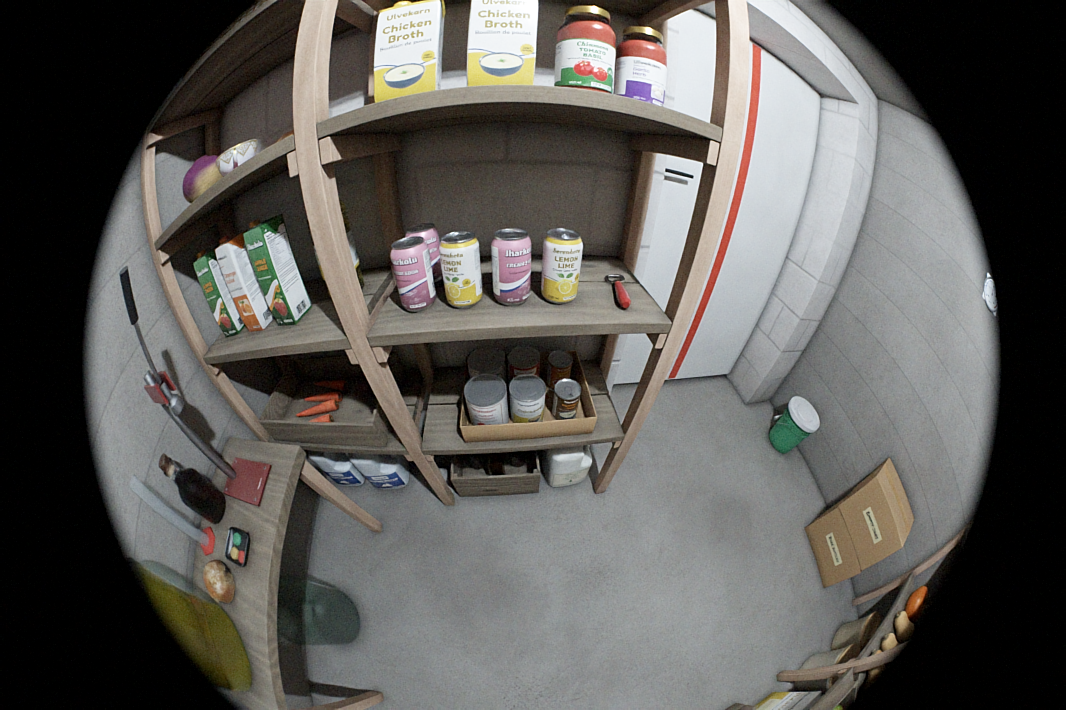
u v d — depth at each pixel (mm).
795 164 636
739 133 243
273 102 233
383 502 913
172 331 245
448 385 824
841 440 813
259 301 402
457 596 699
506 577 766
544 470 1040
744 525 858
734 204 793
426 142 446
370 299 500
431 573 746
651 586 733
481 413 644
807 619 444
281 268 368
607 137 483
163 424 198
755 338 1249
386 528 839
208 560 188
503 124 447
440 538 846
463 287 439
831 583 489
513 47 206
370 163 446
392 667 452
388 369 506
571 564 808
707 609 632
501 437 686
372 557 746
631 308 499
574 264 440
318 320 447
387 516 875
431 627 601
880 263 525
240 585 201
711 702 322
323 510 831
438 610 651
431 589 703
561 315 469
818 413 986
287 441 611
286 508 385
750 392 1303
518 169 522
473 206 568
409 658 496
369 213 526
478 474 1041
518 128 457
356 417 701
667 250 924
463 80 362
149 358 118
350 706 200
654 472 1073
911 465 350
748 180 721
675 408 1327
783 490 944
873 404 634
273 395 617
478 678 484
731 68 170
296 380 747
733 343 1307
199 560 168
